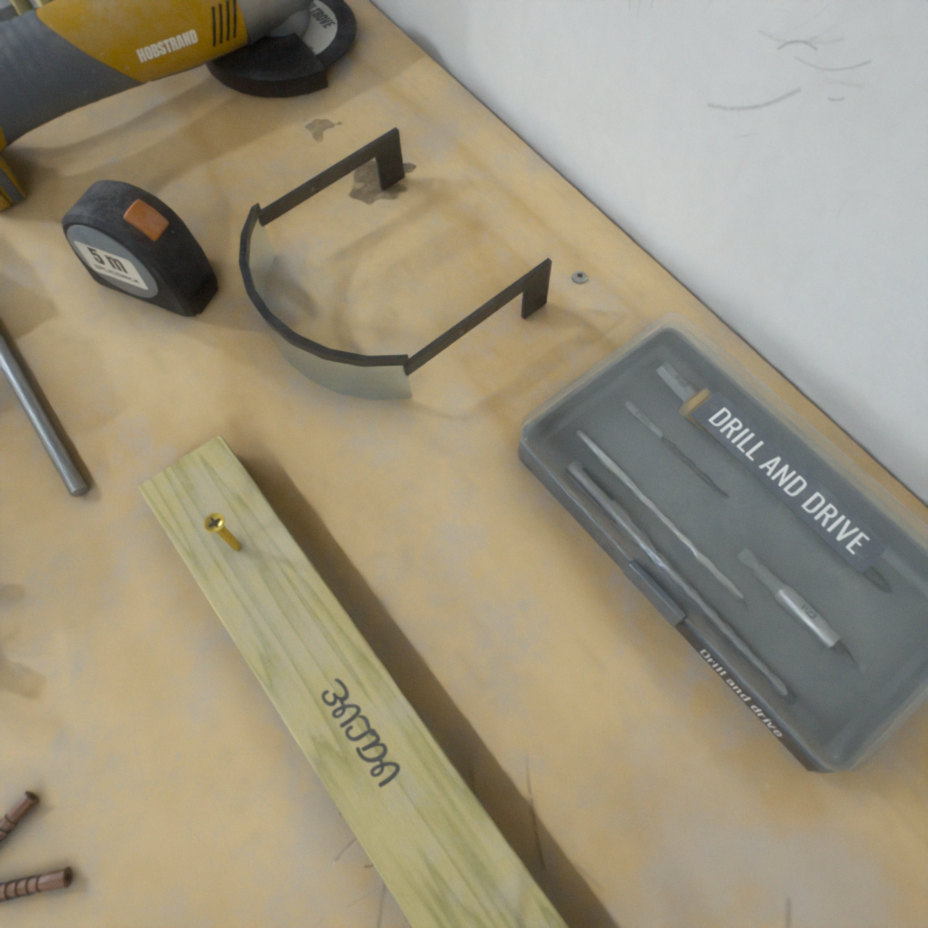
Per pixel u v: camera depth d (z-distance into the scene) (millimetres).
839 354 394
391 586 369
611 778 329
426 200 483
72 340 436
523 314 436
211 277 439
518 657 353
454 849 295
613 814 323
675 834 320
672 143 409
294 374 424
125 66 467
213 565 348
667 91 390
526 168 496
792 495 346
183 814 324
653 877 312
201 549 352
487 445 404
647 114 412
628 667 351
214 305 447
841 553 333
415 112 520
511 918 285
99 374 425
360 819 300
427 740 314
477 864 293
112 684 349
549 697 345
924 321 339
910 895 309
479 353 430
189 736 338
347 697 321
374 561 375
